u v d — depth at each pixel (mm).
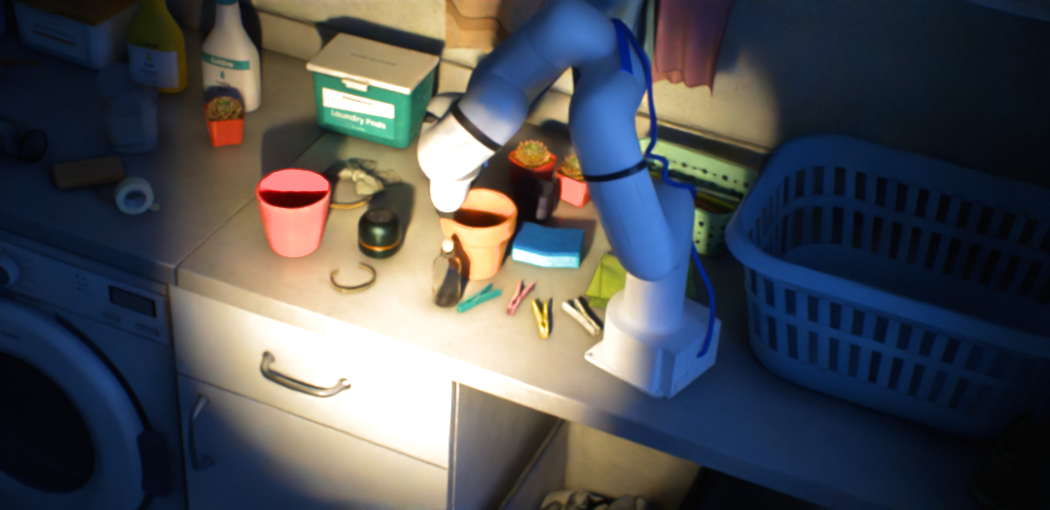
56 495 2806
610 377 2238
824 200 2399
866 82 2484
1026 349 2004
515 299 2353
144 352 2566
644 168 1969
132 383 2619
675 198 2095
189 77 2832
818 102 2536
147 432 2654
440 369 2269
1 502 2887
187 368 2519
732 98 2596
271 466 2556
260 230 2475
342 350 2354
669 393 2203
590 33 1998
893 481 2100
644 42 2566
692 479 2796
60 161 2598
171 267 2393
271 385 2458
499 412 2535
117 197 2463
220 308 2417
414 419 2365
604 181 1973
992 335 2016
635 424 2170
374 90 2625
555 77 2052
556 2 2005
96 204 2507
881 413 2207
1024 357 2035
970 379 2093
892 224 2384
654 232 2005
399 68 2646
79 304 2563
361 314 2322
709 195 2557
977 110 2432
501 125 2041
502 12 2582
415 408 2353
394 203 2552
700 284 2423
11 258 2574
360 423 2418
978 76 2403
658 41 2476
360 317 2316
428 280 2395
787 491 2119
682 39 2484
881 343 2119
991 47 2372
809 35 2483
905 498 2076
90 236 2439
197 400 2549
